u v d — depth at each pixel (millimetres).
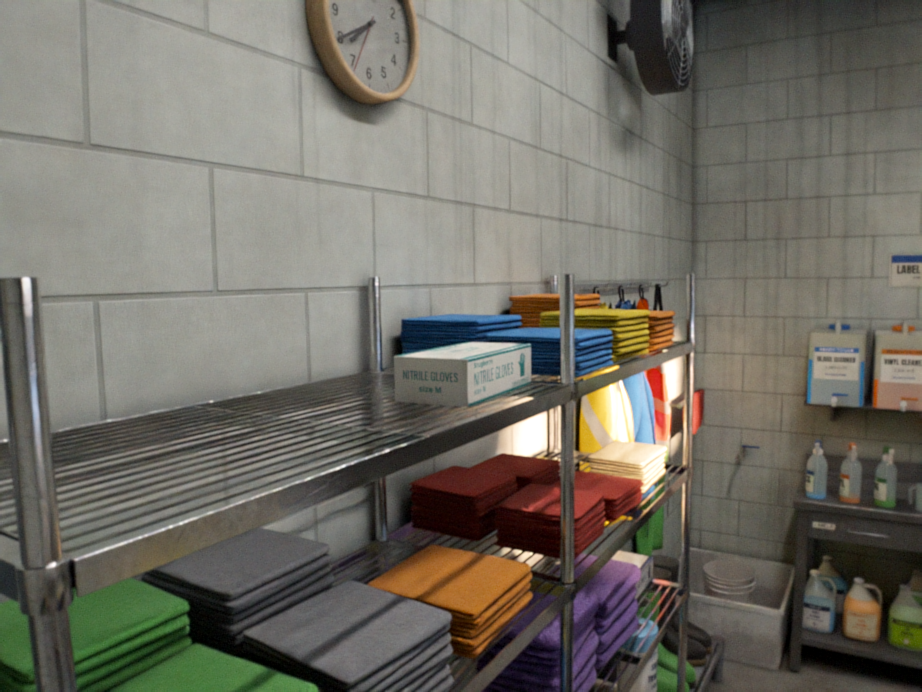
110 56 927
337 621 890
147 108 980
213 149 1083
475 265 1791
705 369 3804
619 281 2758
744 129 3583
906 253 3253
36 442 432
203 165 1068
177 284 1037
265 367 1195
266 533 1081
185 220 1045
